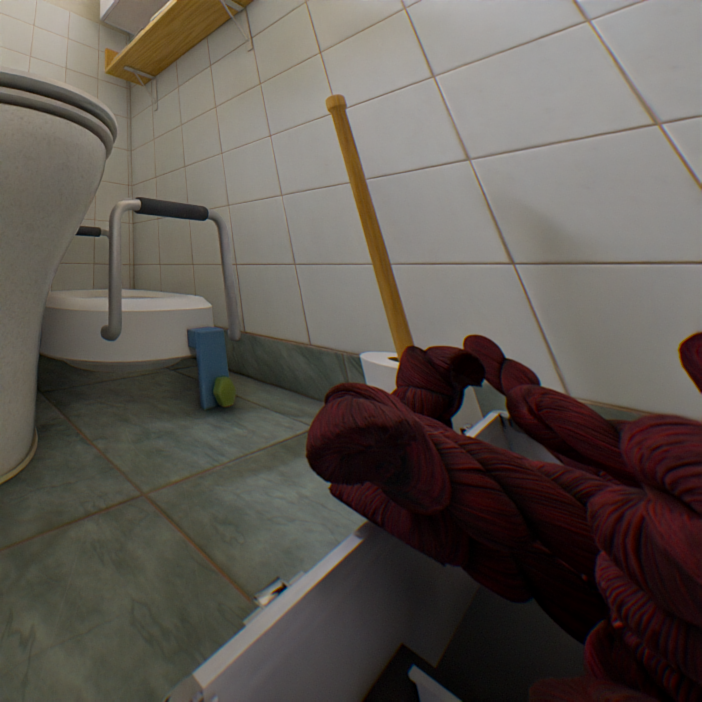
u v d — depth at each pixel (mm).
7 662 194
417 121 551
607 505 91
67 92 378
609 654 123
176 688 102
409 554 179
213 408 555
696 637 82
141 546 276
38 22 1306
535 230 425
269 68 830
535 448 296
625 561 86
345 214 619
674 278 342
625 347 358
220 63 987
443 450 141
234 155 875
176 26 1017
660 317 344
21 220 375
